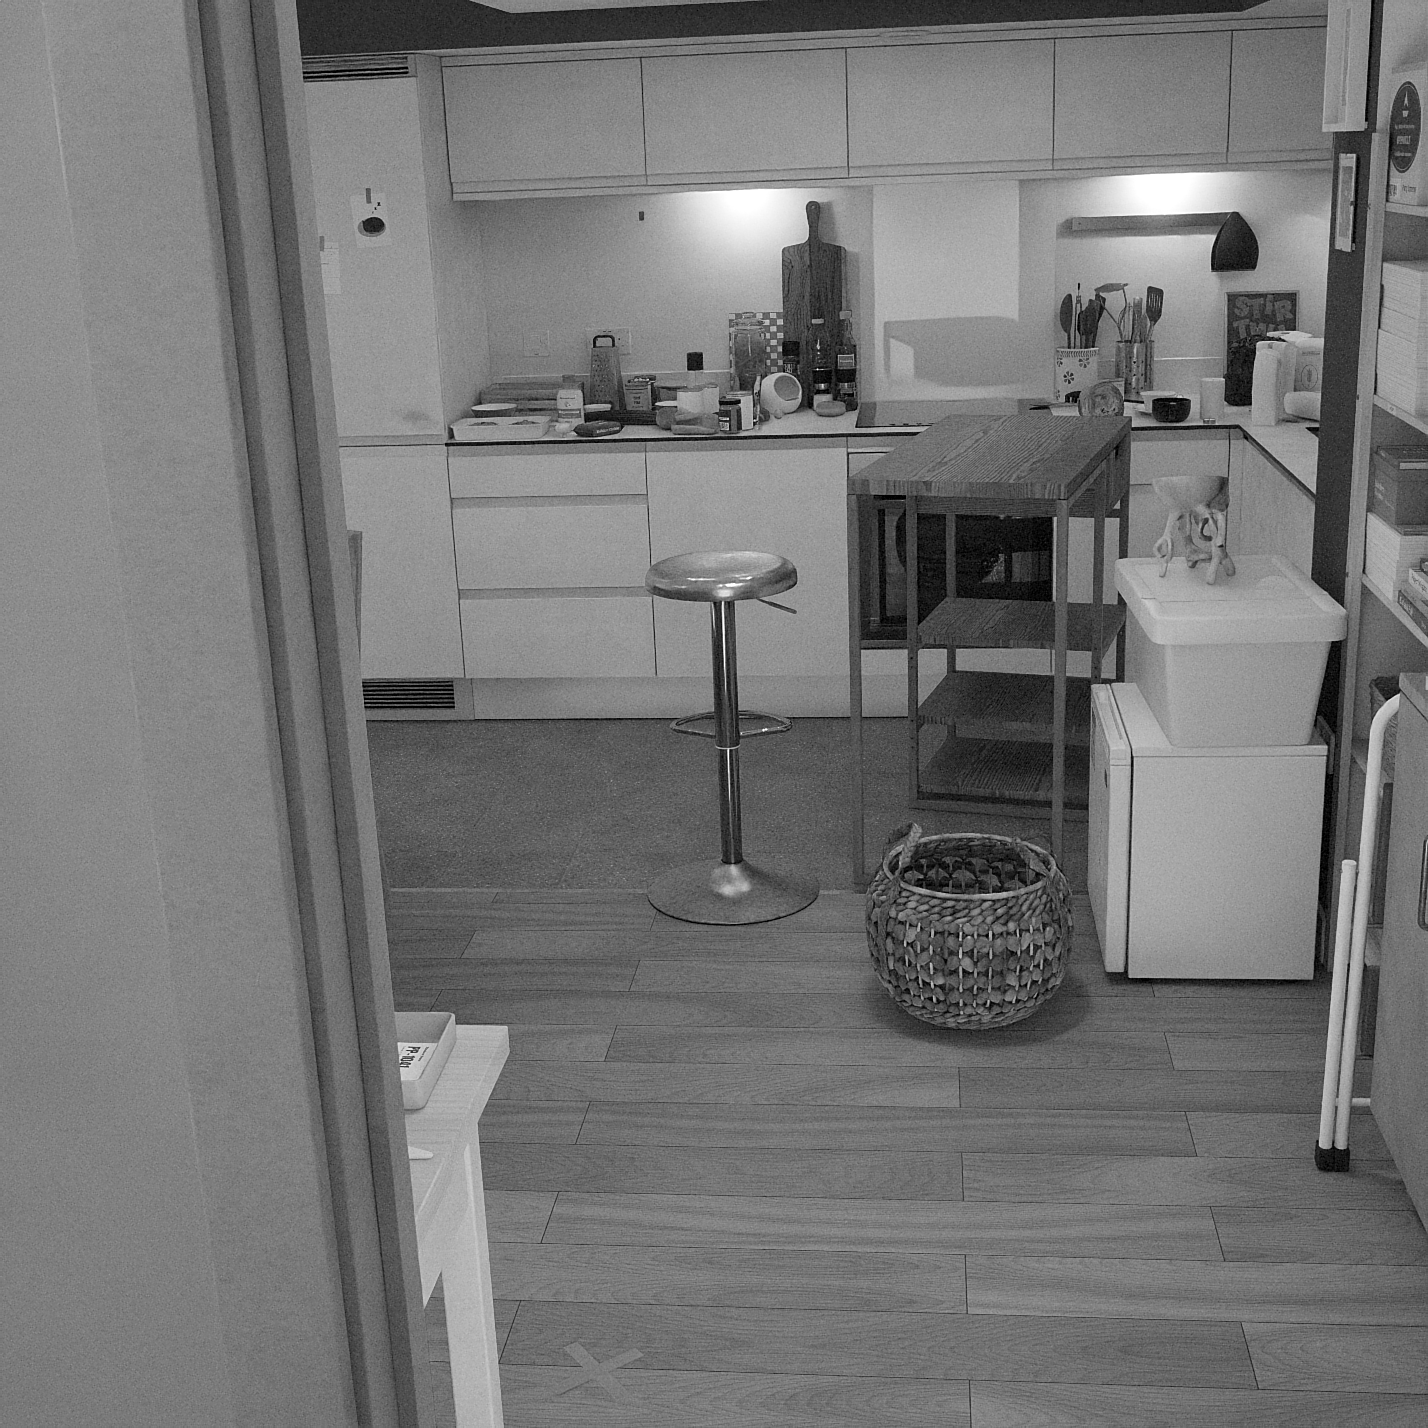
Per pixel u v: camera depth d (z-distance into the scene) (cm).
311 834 94.6
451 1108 167.0
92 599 91.6
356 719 98.2
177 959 95.2
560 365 617.4
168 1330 104.1
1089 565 552.0
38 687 93.3
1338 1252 296.0
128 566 89.2
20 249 86.8
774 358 606.7
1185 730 372.2
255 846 92.9
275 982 95.0
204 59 83.3
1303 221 579.0
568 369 617.5
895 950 369.1
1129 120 541.7
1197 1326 279.1
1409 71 331.7
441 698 621.1
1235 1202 311.0
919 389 606.3
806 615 565.8
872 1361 274.3
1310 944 384.3
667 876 457.5
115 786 94.5
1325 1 468.6
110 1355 105.0
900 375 605.6
